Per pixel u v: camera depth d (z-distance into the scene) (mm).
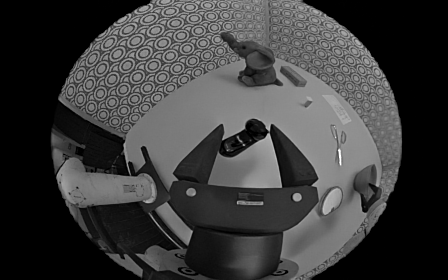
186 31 180
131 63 172
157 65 271
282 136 99
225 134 320
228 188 50
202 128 339
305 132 284
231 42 219
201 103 384
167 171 301
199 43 279
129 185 171
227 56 438
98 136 674
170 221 232
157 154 330
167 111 402
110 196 95
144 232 404
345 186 175
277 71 422
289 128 298
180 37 199
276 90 364
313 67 348
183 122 362
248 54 242
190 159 81
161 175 299
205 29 206
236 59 490
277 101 342
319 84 363
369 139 181
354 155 202
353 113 264
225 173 278
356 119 248
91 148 596
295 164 63
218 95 388
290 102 334
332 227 112
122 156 816
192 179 69
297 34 188
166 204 258
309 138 275
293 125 299
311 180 50
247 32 293
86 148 490
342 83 243
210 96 392
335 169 215
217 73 461
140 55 170
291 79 369
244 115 336
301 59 366
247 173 269
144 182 236
